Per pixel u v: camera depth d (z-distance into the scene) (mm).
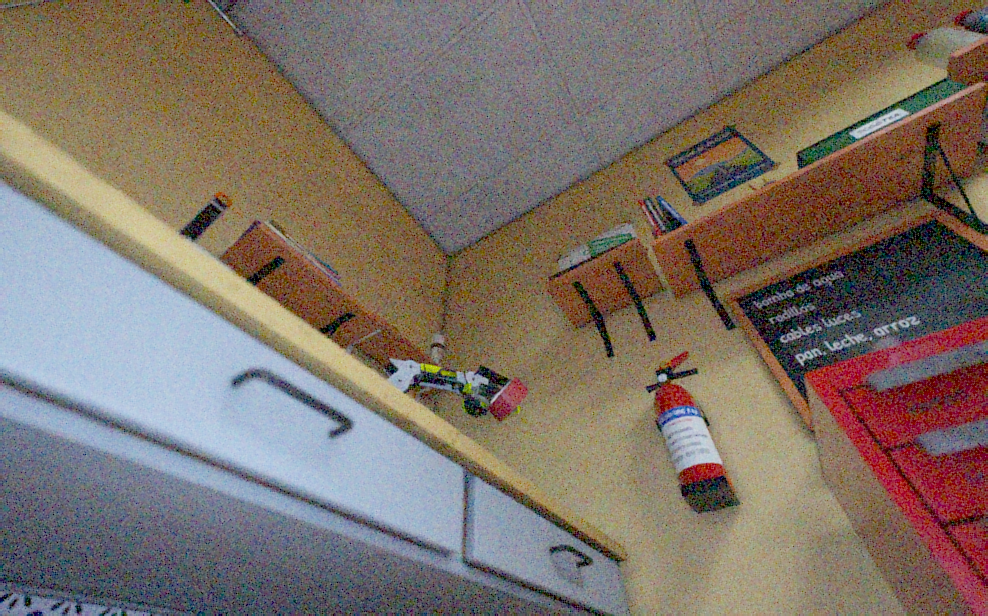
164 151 1164
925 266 1001
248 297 386
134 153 1086
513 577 590
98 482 312
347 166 1976
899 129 989
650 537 988
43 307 265
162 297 331
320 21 1698
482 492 599
